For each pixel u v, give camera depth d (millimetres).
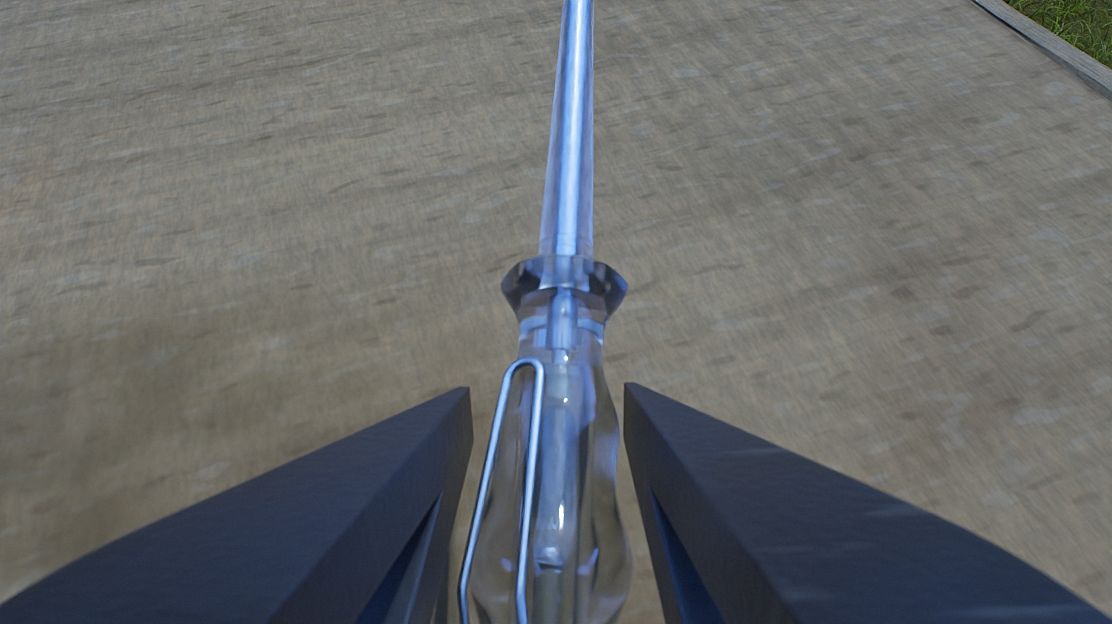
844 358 222
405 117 308
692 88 315
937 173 275
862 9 352
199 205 277
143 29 363
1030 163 277
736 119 300
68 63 345
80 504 199
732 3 360
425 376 223
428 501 92
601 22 352
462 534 191
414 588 88
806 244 253
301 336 235
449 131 301
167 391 223
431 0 371
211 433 213
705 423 91
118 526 195
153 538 63
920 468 198
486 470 101
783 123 297
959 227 256
